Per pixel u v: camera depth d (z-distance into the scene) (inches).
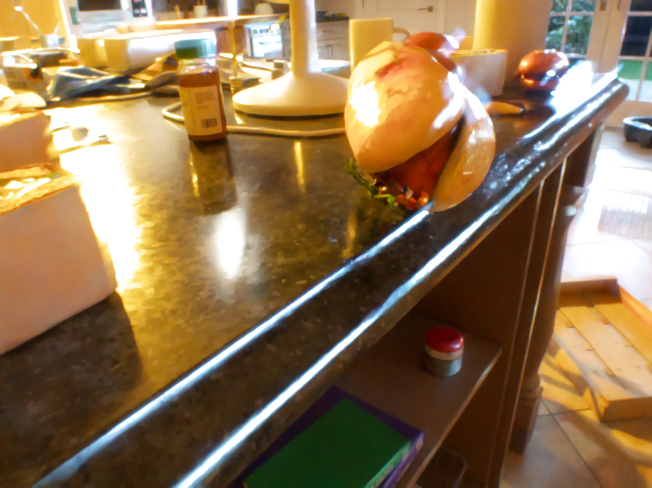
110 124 23.51
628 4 141.25
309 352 8.37
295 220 12.11
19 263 7.33
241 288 9.29
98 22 123.05
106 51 45.60
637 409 48.83
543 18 27.40
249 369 7.76
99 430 6.24
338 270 9.85
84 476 5.91
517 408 44.29
